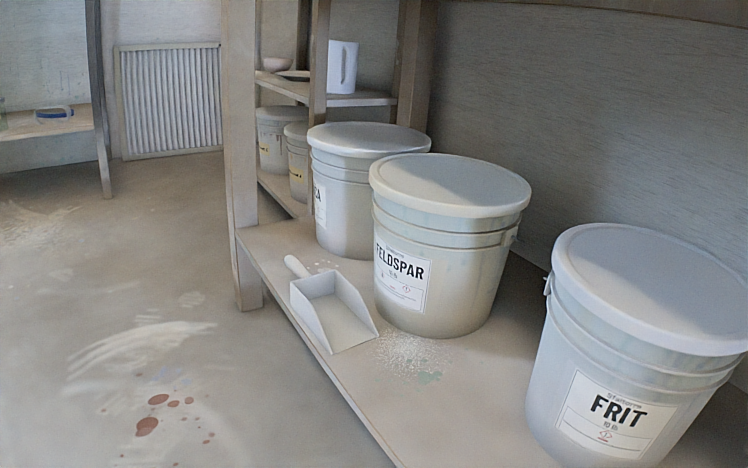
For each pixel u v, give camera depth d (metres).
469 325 0.668
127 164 2.027
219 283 1.164
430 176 0.659
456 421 0.515
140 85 2.027
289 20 1.940
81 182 1.761
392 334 0.670
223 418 0.749
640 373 0.356
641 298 0.375
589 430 0.410
